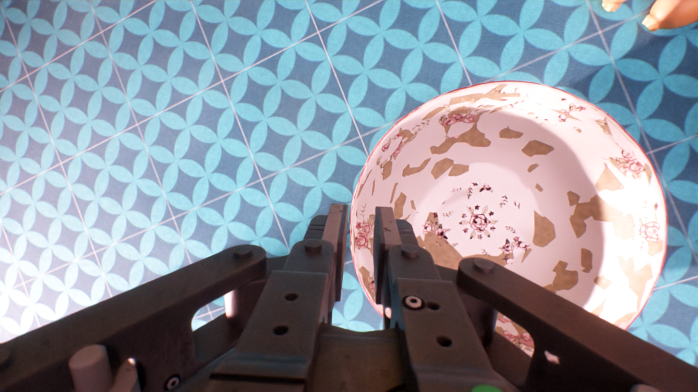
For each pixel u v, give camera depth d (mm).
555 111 246
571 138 255
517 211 301
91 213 390
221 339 84
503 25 303
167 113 366
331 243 100
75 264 397
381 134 326
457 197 309
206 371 53
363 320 338
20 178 405
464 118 269
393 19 319
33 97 397
